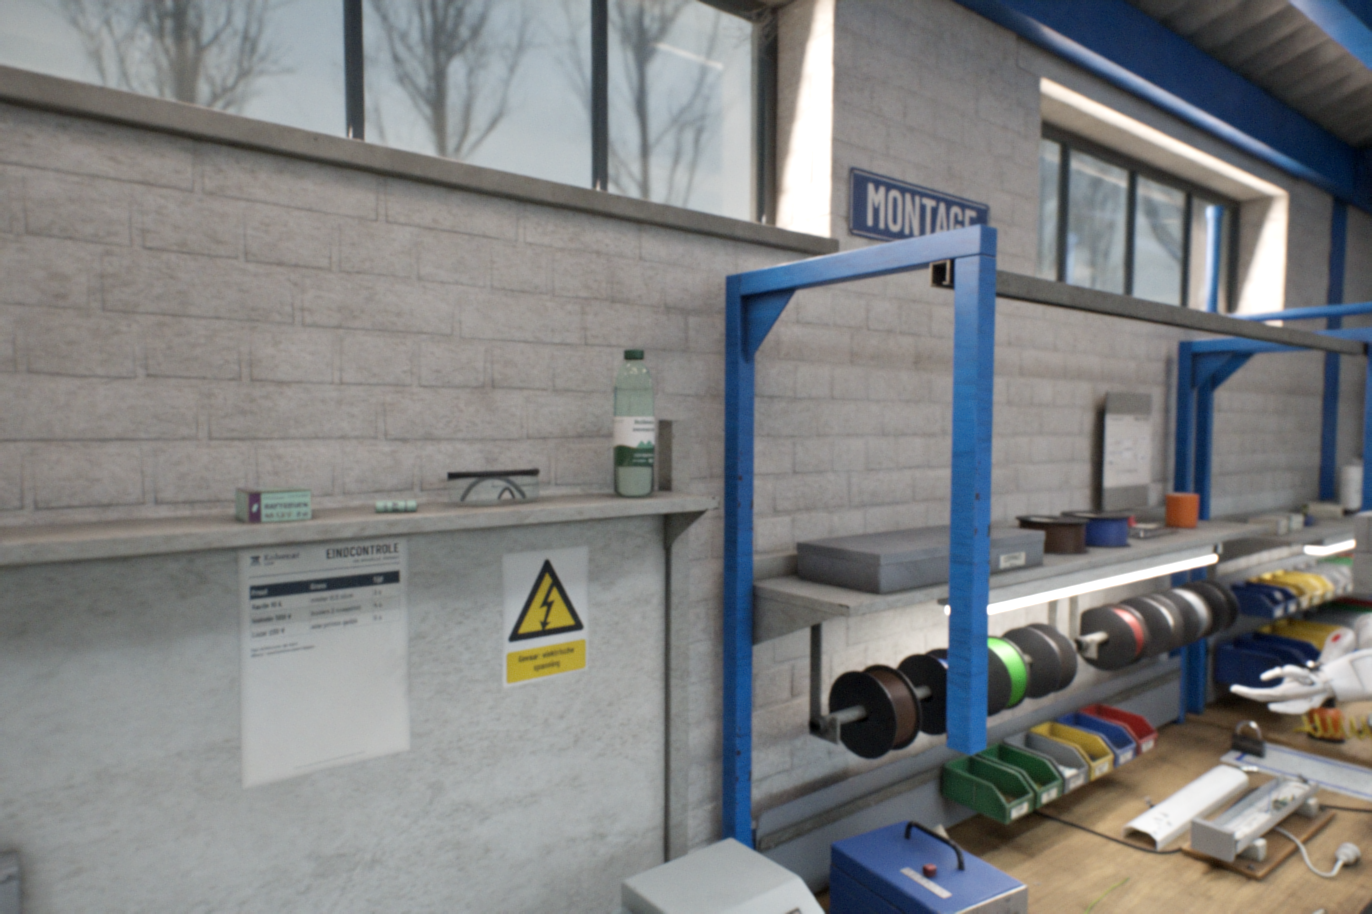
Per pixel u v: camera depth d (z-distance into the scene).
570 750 1.354
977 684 1.182
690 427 1.557
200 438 1.074
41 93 0.942
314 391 1.153
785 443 1.711
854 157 1.802
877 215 1.848
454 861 1.240
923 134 1.948
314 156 1.118
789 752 1.758
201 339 1.068
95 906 0.974
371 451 1.203
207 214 1.067
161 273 1.039
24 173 0.959
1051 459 2.353
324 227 1.152
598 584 1.374
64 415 0.987
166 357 1.046
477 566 1.242
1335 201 3.690
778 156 1.881
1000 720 2.243
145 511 1.041
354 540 1.132
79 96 0.963
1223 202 3.377
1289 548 3.546
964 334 1.167
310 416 1.150
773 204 1.881
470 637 1.240
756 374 1.657
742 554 1.546
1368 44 2.491
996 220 2.142
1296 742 2.619
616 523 1.390
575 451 1.407
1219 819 1.958
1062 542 1.960
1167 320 1.611
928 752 1.919
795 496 1.734
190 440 1.067
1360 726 2.722
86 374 0.998
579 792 1.368
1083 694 2.352
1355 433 4.032
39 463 0.975
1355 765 2.448
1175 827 2.007
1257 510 3.305
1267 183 3.224
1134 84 2.460
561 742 1.343
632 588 1.416
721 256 1.587
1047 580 1.785
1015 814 1.845
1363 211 3.956
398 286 1.218
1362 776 2.362
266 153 1.104
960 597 1.183
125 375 1.021
